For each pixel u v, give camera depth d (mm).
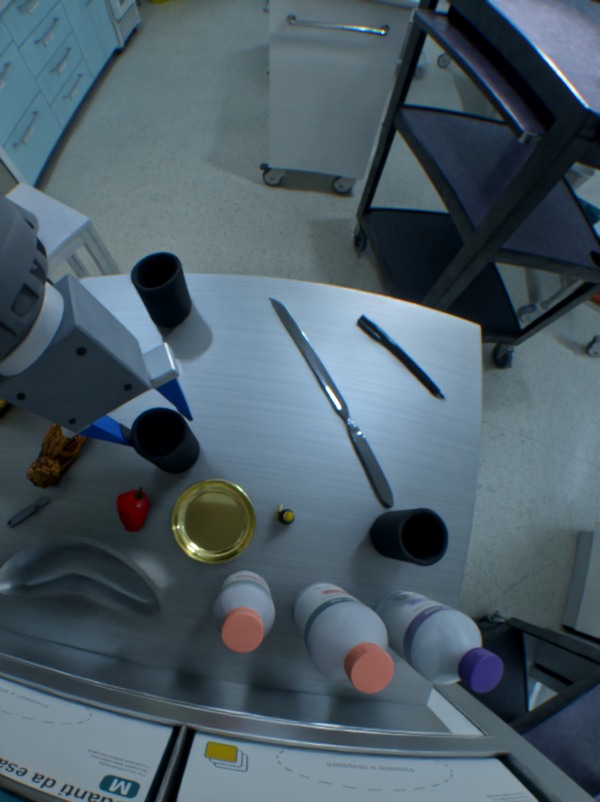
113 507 420
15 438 428
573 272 447
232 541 405
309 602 334
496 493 1137
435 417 356
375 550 385
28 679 225
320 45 365
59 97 866
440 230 856
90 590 404
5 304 116
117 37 828
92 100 1080
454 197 461
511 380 1064
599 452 1017
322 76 477
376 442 370
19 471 432
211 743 204
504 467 1118
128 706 219
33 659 386
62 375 192
